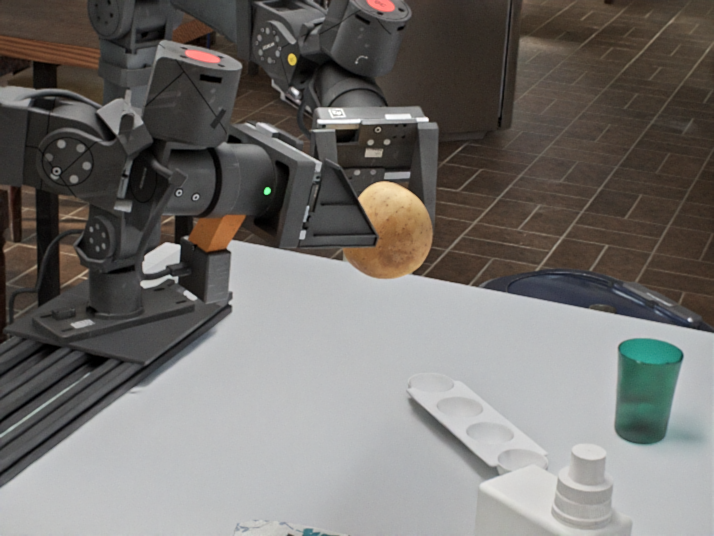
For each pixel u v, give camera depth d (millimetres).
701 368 1855
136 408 1673
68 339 1733
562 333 1934
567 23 7410
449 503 1515
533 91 6102
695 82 6406
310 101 1452
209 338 1860
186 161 1144
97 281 1770
